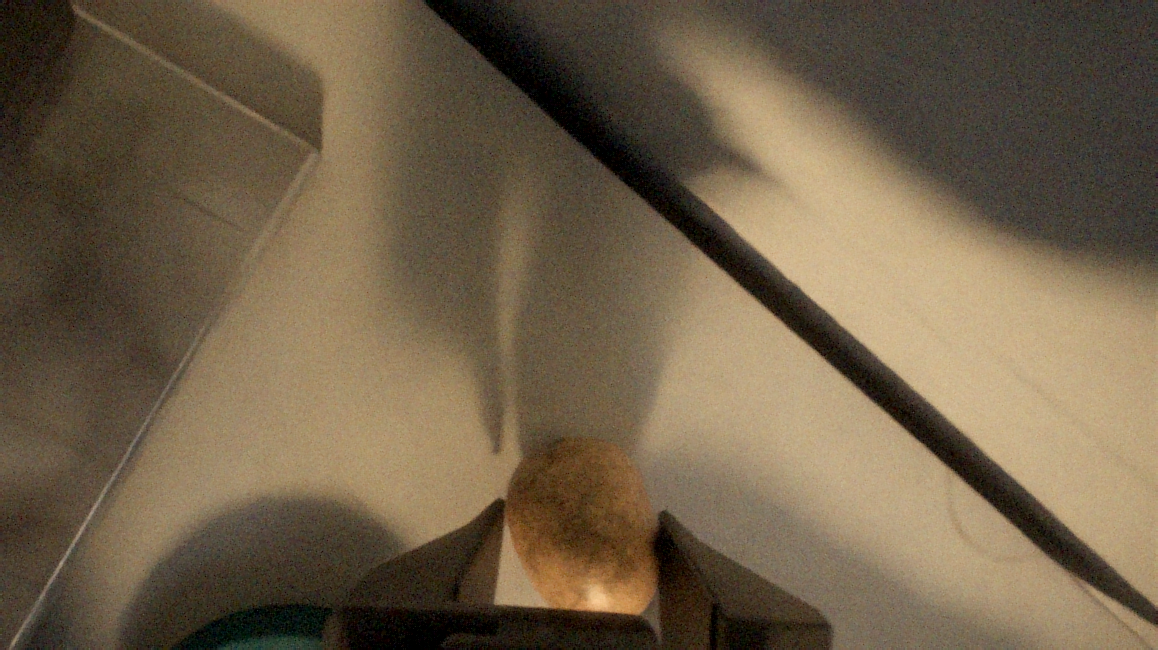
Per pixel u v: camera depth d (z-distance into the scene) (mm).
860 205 186
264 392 234
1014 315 180
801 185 199
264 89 229
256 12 228
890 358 271
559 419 250
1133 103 104
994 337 197
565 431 250
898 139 150
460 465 245
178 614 233
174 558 232
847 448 267
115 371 214
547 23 228
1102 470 223
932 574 275
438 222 240
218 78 227
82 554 225
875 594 272
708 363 257
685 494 258
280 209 219
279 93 230
